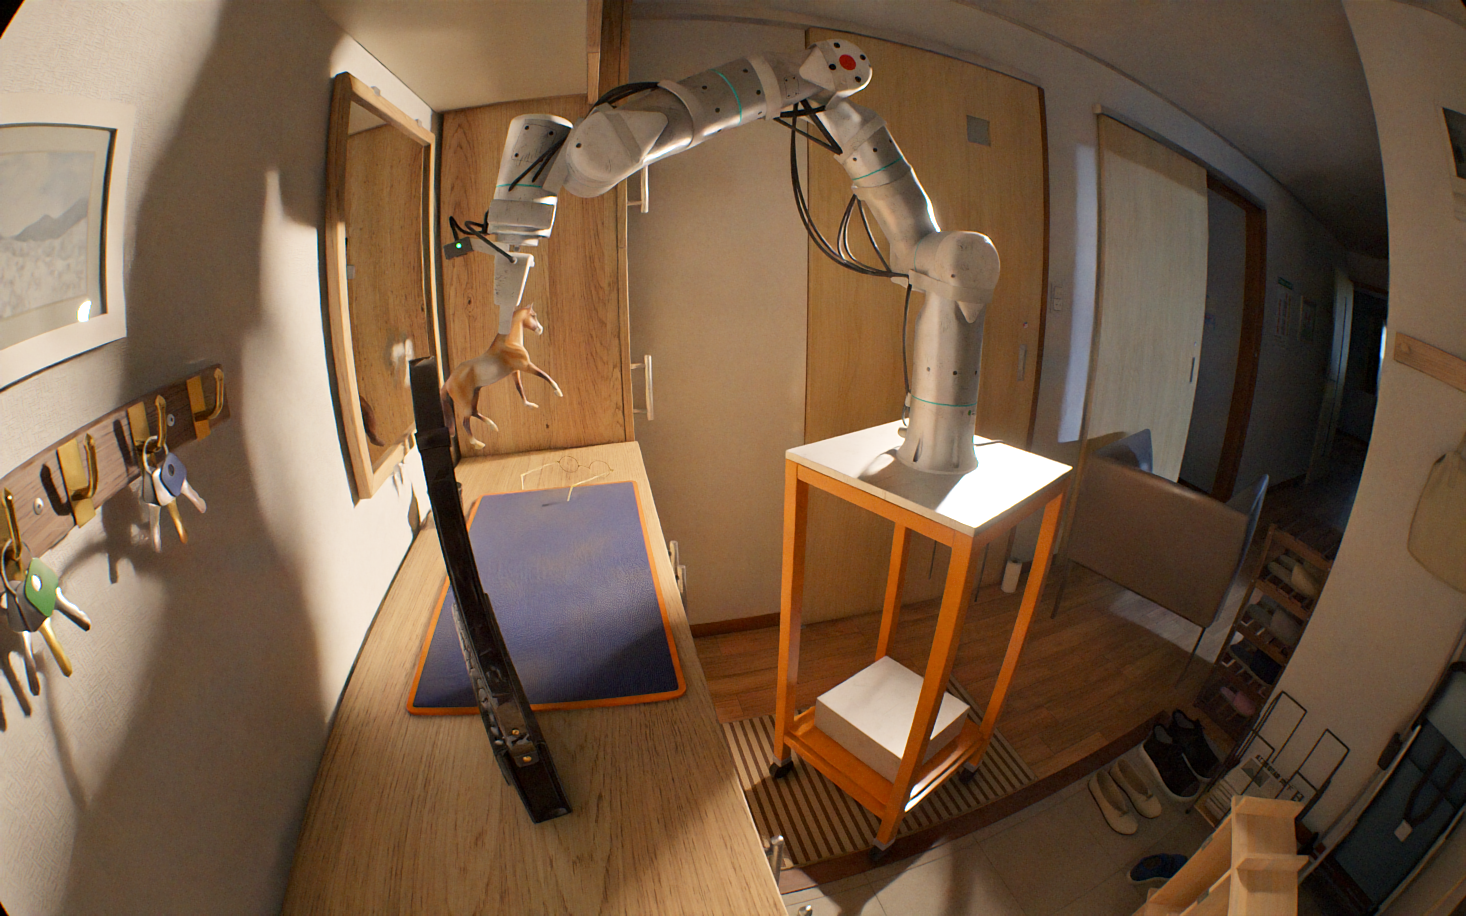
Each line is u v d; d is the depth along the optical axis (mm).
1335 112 849
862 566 2063
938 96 1496
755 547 1970
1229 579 1313
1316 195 1892
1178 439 2372
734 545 1947
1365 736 594
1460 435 382
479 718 456
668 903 297
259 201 325
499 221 681
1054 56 1539
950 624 841
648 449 1753
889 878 1070
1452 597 386
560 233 1019
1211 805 943
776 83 665
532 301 1054
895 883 1054
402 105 648
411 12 402
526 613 615
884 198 863
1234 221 2369
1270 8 567
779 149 1509
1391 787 365
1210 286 2738
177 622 222
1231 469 2730
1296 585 1065
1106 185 1751
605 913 284
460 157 902
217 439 301
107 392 163
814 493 1901
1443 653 381
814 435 1825
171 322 229
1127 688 1581
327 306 509
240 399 337
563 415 1154
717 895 305
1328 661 802
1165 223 1888
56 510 106
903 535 1368
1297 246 2319
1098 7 1129
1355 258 2550
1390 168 415
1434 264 375
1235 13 722
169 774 162
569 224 1017
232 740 249
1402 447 591
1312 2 379
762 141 1489
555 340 1095
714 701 1724
